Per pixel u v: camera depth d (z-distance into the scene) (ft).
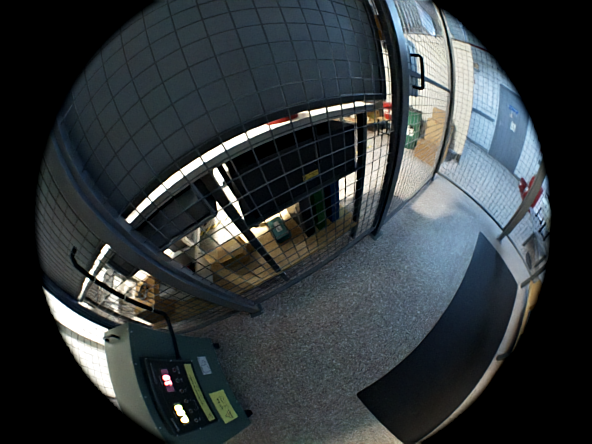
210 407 0.610
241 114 0.817
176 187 0.905
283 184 1.510
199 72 0.485
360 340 1.893
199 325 2.246
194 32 0.238
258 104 0.820
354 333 2.017
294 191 1.638
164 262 0.998
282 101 0.873
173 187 0.891
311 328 2.283
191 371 0.999
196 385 0.835
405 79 0.843
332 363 1.728
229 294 1.853
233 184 2.307
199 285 1.413
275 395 1.393
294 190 1.629
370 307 2.249
